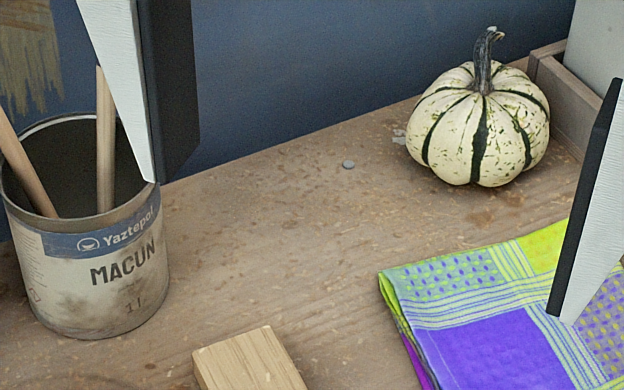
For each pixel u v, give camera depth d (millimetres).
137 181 740
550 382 688
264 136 916
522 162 800
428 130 801
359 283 762
